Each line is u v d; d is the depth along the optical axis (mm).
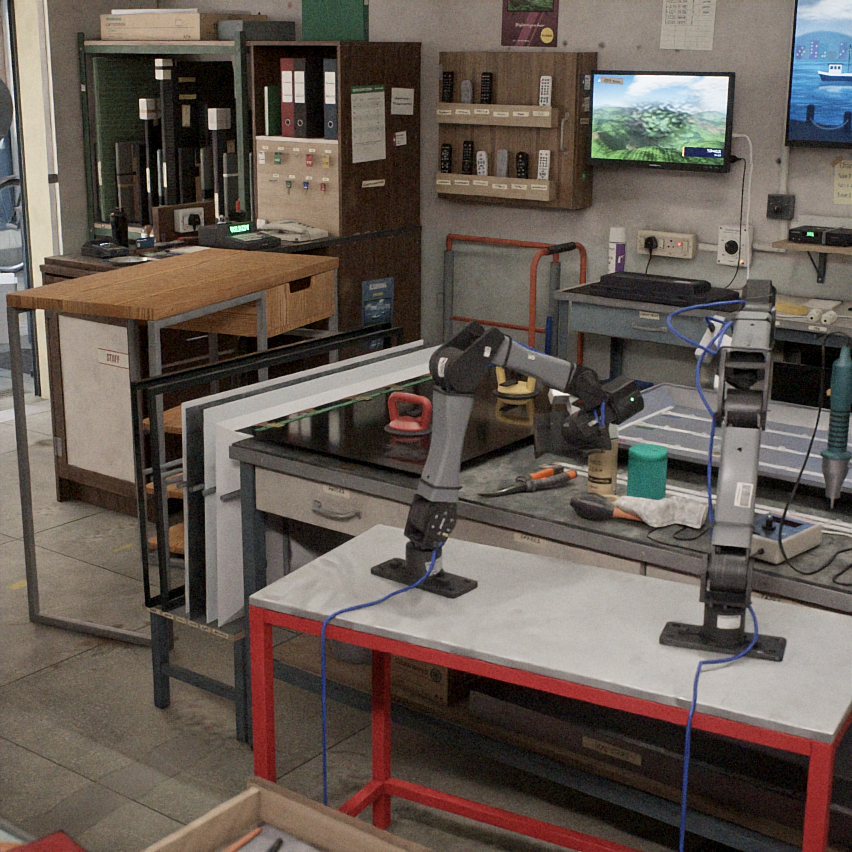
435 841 2984
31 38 6226
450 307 5792
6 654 3892
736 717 1958
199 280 4099
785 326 4521
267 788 1724
